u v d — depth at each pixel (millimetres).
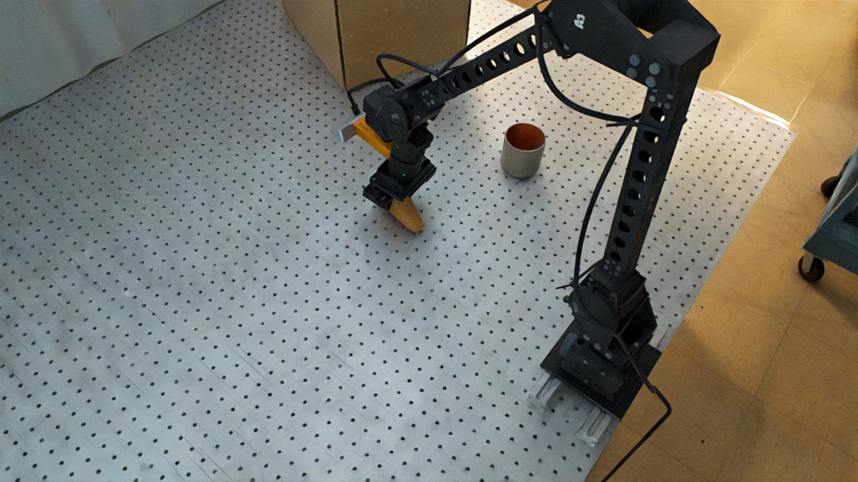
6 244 1053
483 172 1194
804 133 2374
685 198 1171
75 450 849
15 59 1195
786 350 1801
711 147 1259
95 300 993
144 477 831
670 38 535
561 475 851
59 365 924
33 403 887
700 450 1613
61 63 1275
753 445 1626
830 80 2580
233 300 1002
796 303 1901
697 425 1654
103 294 1000
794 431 1653
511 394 920
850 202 1692
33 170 1157
